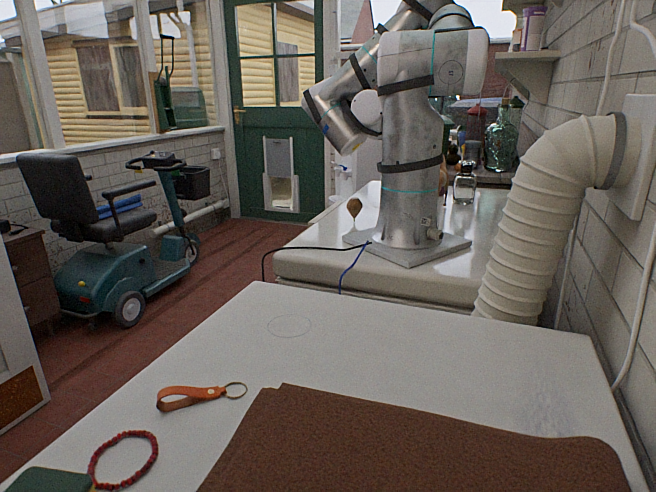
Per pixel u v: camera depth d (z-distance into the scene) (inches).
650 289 18.22
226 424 17.25
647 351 17.72
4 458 55.84
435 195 34.34
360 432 15.63
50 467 15.25
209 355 21.81
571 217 22.89
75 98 217.29
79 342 82.30
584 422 17.08
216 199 152.49
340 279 32.30
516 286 24.51
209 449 16.03
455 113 207.36
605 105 29.03
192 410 18.02
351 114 44.93
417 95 31.13
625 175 20.94
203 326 24.52
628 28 25.74
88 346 80.97
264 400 17.67
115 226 82.12
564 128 22.01
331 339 23.12
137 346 80.89
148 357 77.49
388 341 22.87
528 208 23.06
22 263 74.59
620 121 20.58
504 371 20.30
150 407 18.21
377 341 22.88
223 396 18.85
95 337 83.97
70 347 80.68
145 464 15.09
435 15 38.15
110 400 18.63
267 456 14.65
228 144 152.65
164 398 18.74
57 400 66.62
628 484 13.19
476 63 29.12
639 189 19.80
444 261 33.45
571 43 45.44
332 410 16.72
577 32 42.64
